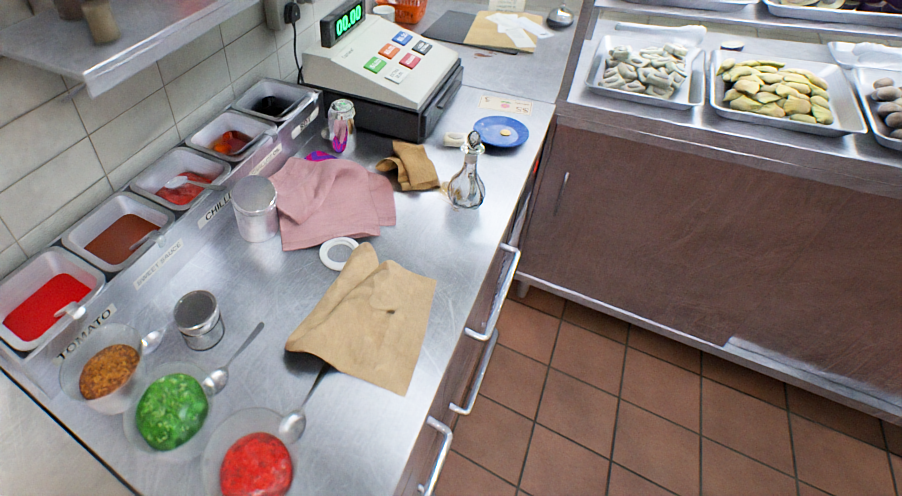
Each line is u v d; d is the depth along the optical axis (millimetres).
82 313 708
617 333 1640
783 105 1096
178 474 656
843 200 1044
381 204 1022
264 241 979
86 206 952
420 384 721
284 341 799
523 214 1387
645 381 1509
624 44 1412
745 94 1146
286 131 1130
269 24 1276
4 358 819
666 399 1463
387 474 632
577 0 3851
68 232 897
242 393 736
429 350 762
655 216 1292
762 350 1368
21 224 846
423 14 1767
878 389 1255
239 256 953
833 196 1050
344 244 948
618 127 1209
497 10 1733
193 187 1033
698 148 1135
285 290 879
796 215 1108
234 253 961
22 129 801
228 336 816
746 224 1178
